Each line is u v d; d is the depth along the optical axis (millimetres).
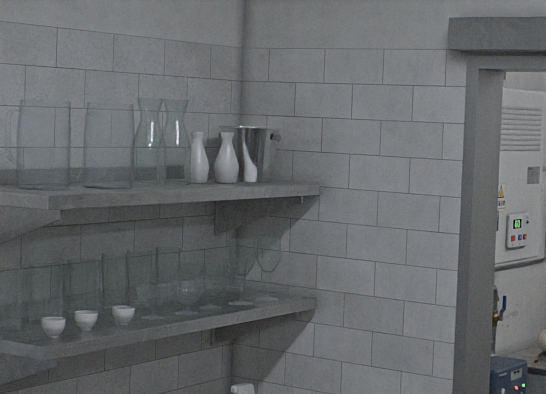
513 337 5494
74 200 2731
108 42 3237
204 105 3584
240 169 3463
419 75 3400
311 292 3611
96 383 3281
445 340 3380
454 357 3363
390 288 3468
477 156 3330
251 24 3700
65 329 2902
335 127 3551
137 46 3331
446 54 3354
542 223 5651
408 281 3436
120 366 3355
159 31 3401
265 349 3706
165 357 3510
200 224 3603
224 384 3748
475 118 3310
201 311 3241
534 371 5105
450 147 3355
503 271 5362
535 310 5678
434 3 3369
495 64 3274
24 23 2992
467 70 3318
